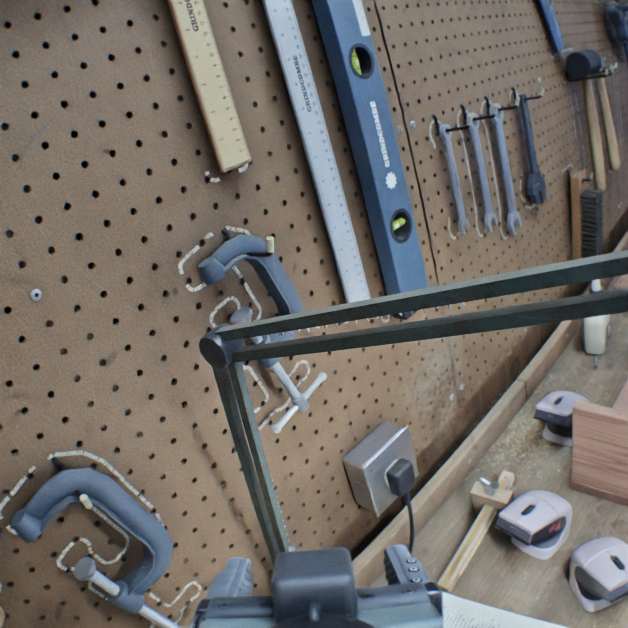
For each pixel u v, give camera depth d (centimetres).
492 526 68.9
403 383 69.6
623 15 113.6
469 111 72.5
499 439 84.6
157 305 43.9
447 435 84.5
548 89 91.2
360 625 12.8
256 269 48.0
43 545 38.5
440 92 67.1
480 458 81.5
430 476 82.9
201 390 48.1
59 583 39.6
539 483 73.2
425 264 69.4
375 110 54.1
